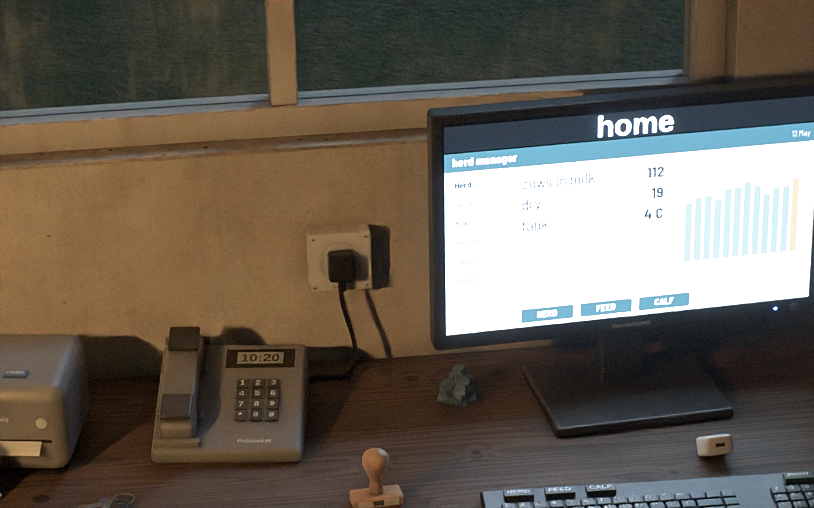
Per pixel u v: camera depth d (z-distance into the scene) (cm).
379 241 302.3
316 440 287.3
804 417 290.5
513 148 278.4
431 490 275.0
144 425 291.7
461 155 277.2
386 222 301.4
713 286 291.8
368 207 300.2
